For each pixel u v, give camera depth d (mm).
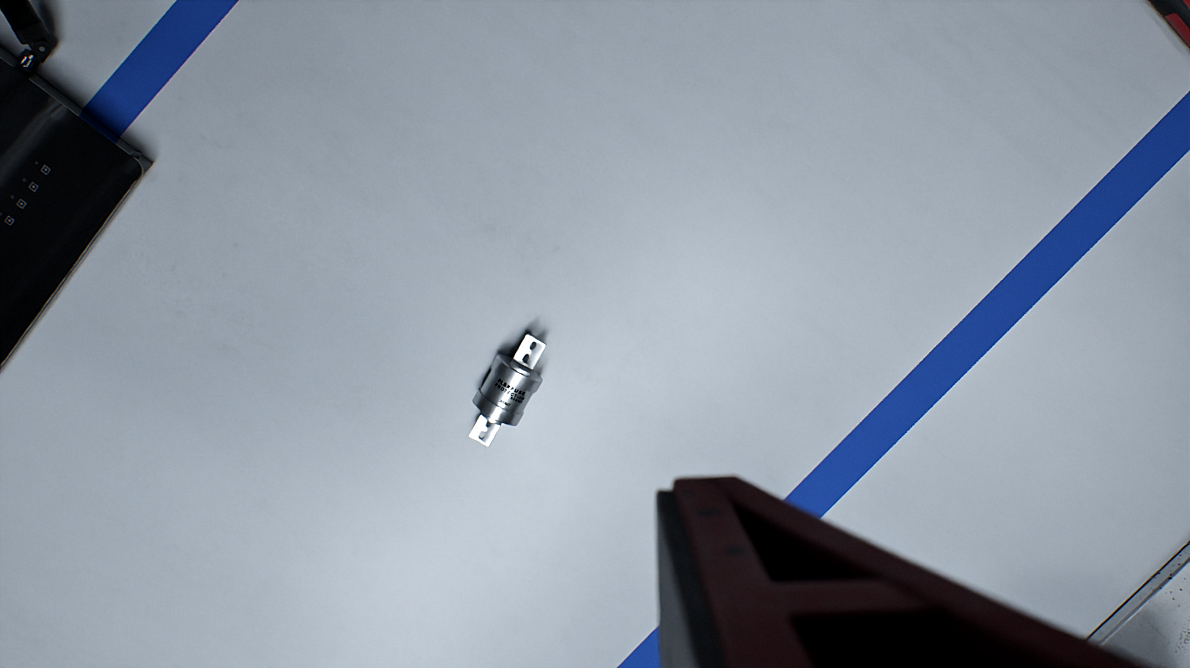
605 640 553
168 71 502
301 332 524
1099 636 549
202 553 543
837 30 503
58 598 546
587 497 540
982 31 504
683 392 531
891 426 535
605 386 530
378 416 532
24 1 467
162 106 505
